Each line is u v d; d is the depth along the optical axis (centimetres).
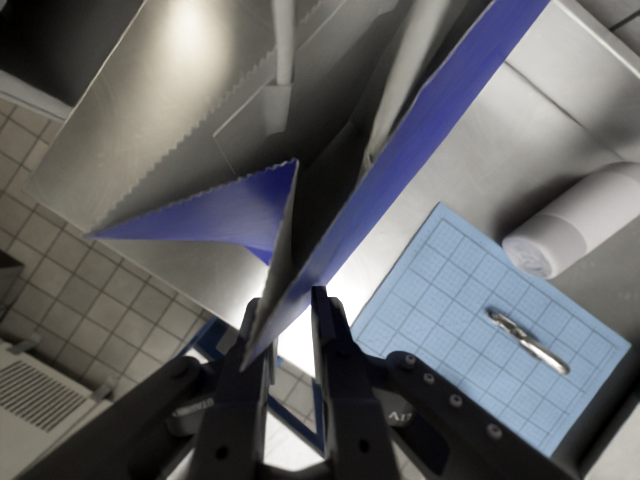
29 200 121.6
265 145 12.1
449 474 6.4
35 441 95.3
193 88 39.6
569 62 36.7
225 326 58.8
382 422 5.7
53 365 127.4
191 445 7.6
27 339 125.8
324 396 8.6
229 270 41.8
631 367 47.2
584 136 43.7
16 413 98.9
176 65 39.2
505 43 13.7
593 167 44.2
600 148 44.0
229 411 5.8
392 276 43.0
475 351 44.8
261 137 10.5
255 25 39.5
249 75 6.5
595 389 46.6
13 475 84.9
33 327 125.6
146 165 40.0
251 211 9.9
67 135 39.0
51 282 124.7
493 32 9.9
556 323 45.3
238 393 6.8
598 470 47.9
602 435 47.2
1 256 119.2
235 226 11.6
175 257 41.2
